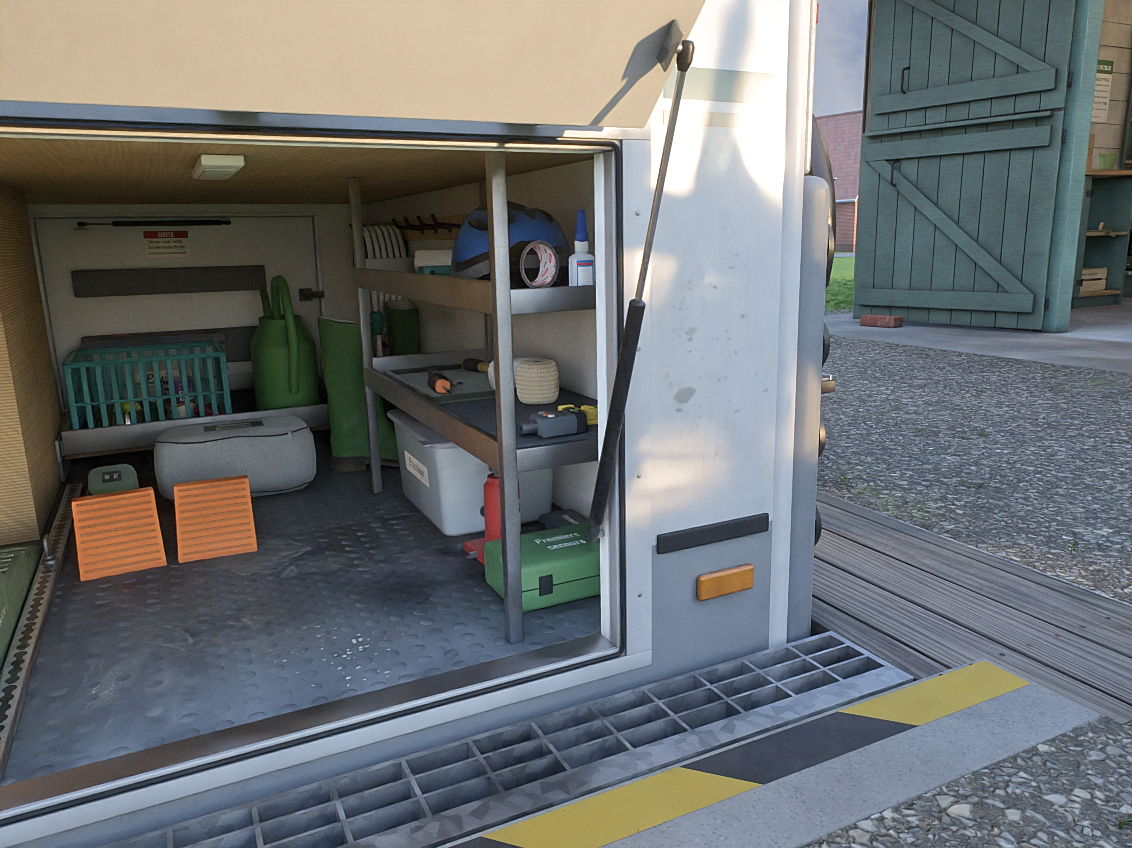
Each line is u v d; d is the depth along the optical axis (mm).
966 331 4501
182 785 833
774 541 1130
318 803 866
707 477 1063
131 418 2092
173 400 2127
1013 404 2643
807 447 1124
